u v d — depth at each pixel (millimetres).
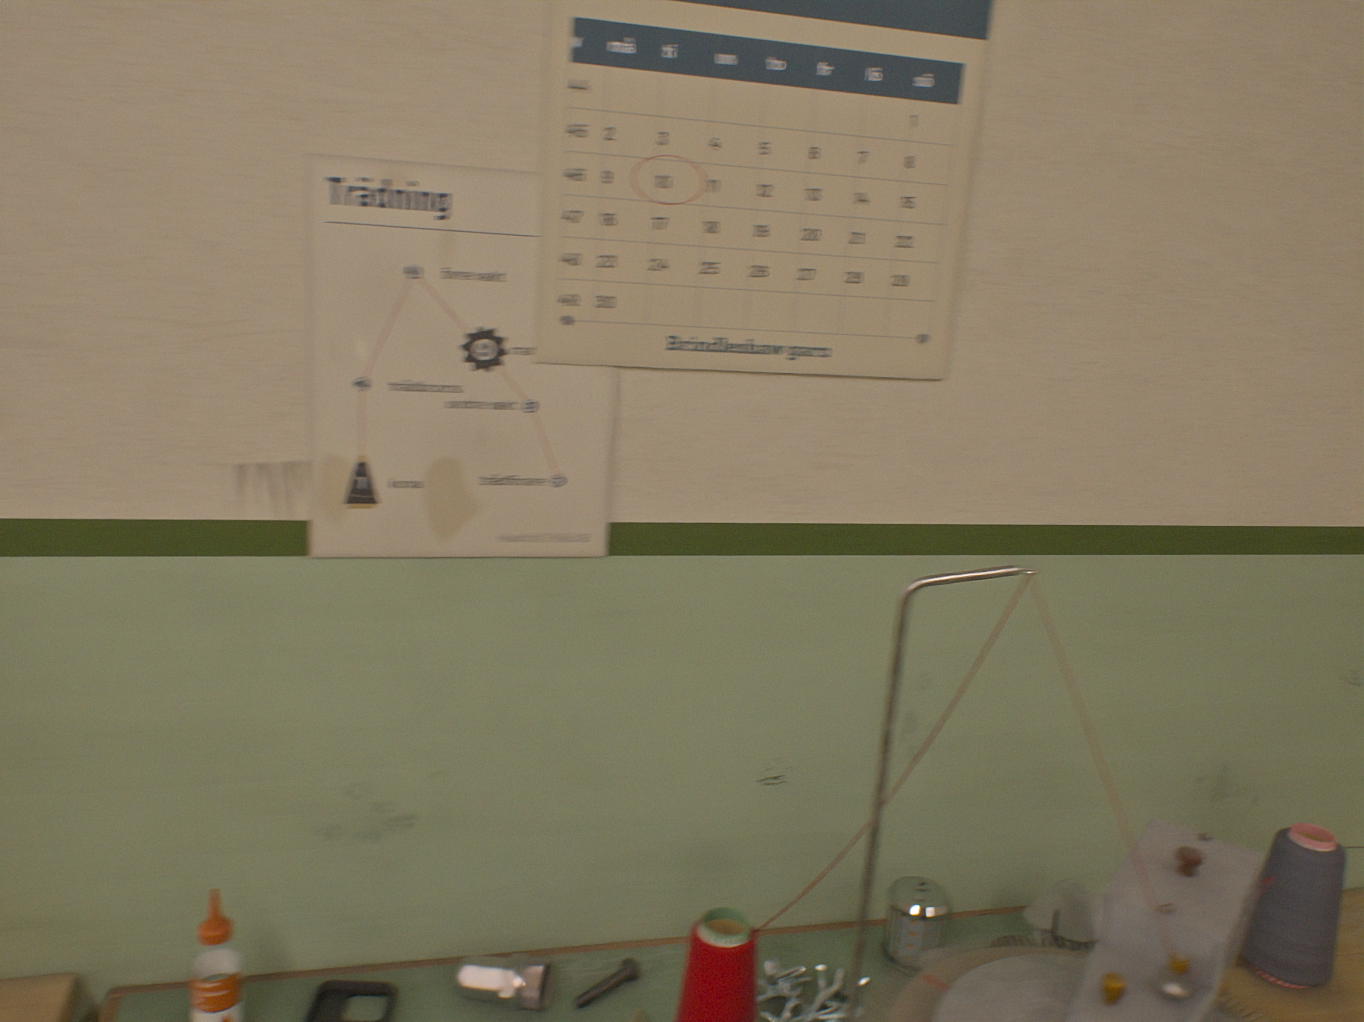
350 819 1116
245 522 1017
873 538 1176
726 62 1009
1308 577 1329
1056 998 765
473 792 1141
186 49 910
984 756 1283
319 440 1011
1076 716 1300
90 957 1089
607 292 1037
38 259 923
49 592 992
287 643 1055
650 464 1096
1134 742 1330
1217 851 836
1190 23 1112
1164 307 1189
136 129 916
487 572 1084
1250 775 1388
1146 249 1166
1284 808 1416
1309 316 1235
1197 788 1373
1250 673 1346
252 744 1072
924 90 1060
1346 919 1402
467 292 1009
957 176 1090
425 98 962
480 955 1125
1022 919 1317
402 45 947
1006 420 1178
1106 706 1306
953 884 1320
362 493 1033
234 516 1014
